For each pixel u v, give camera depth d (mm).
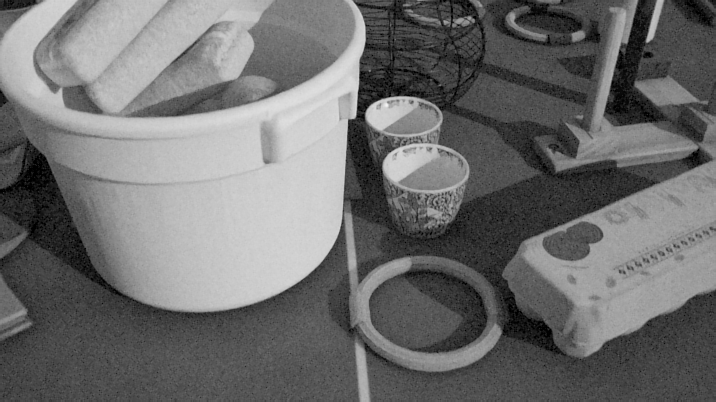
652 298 538
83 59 554
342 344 578
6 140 793
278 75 717
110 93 592
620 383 542
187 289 576
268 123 473
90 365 565
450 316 601
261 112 467
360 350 572
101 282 642
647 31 803
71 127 463
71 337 589
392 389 541
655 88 882
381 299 618
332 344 578
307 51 676
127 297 626
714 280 571
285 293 626
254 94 496
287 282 610
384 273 628
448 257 660
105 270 603
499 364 558
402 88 927
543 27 1074
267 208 540
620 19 683
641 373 549
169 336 588
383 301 616
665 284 540
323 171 569
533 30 1066
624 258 552
